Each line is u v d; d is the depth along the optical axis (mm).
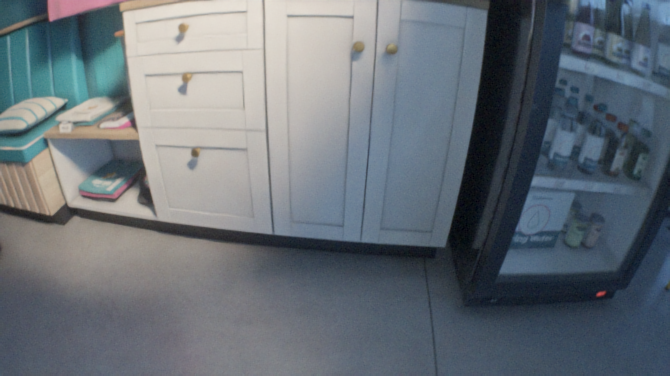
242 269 1217
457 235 1211
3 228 1271
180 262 1225
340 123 1011
